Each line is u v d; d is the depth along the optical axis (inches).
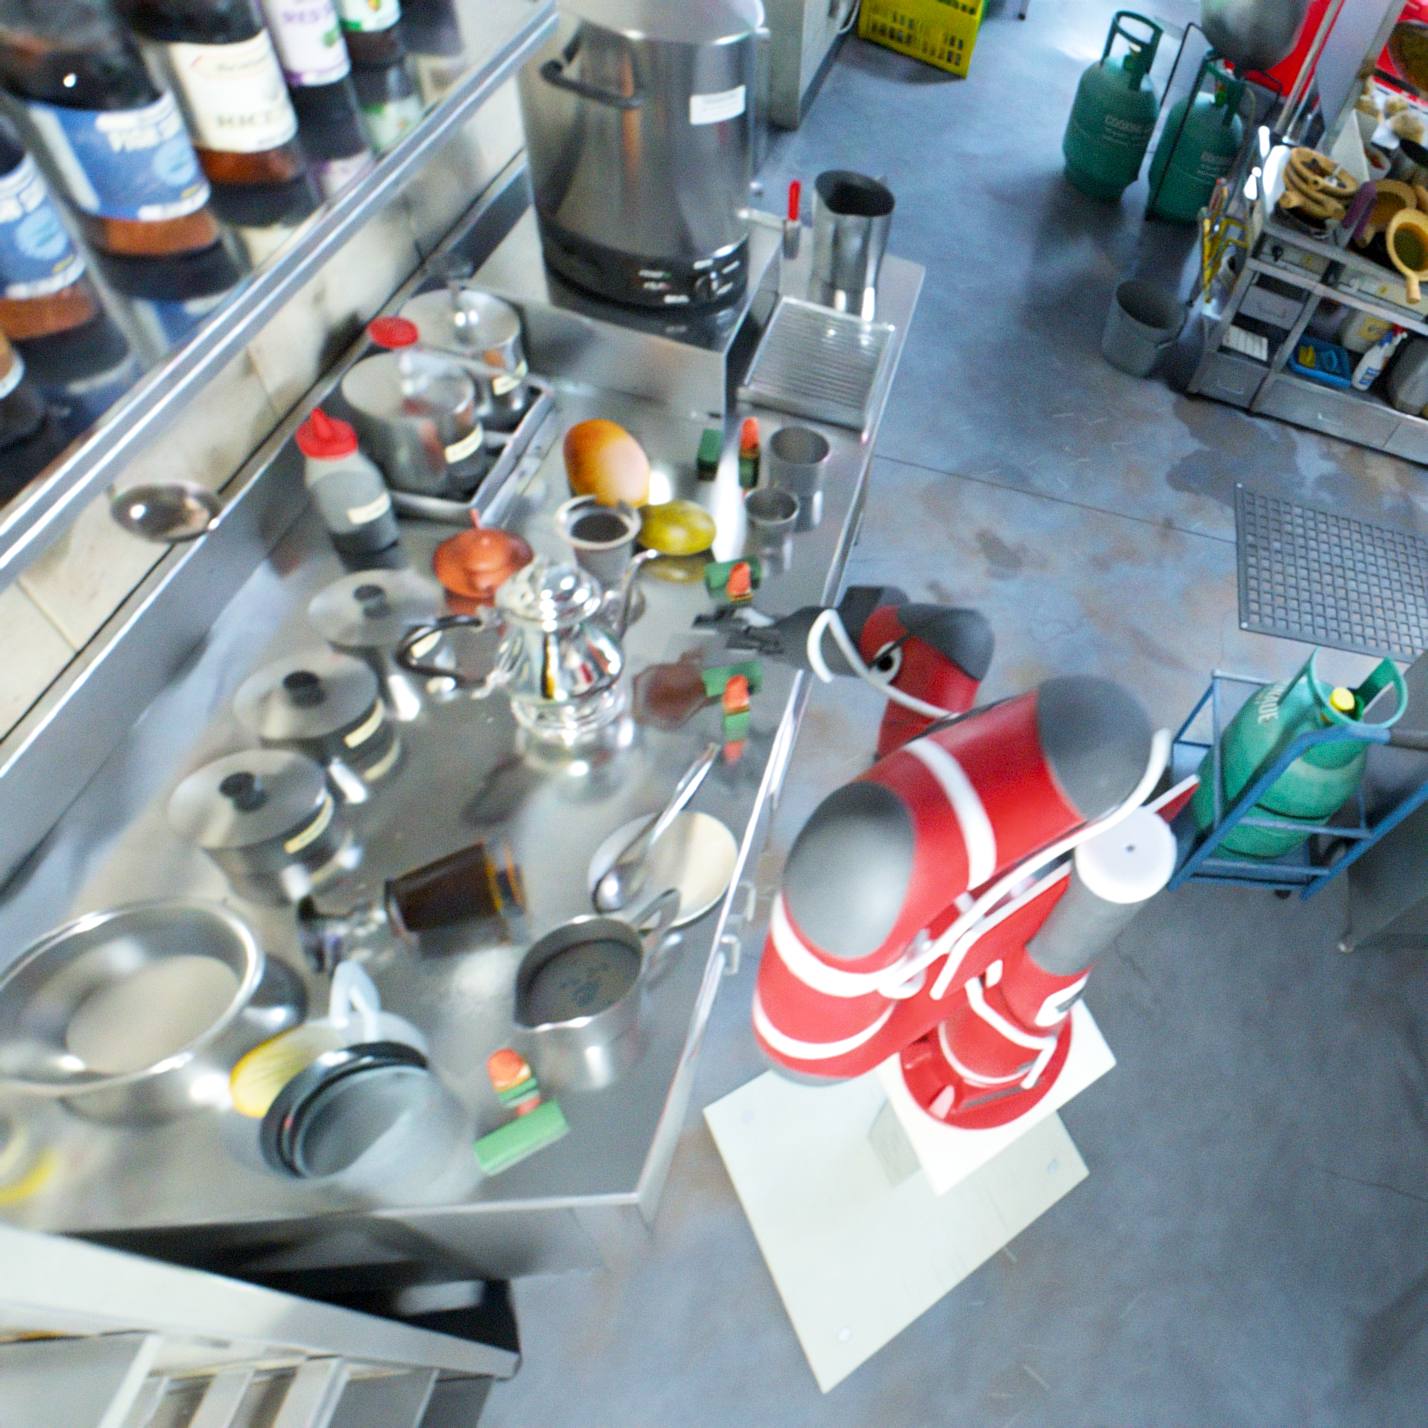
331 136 29.35
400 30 33.02
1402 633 121.13
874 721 82.95
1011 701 26.31
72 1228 28.65
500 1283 54.03
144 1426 25.76
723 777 44.17
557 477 48.78
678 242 49.14
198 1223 29.91
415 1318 51.87
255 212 26.82
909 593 91.88
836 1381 57.67
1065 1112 72.19
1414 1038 89.20
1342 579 122.10
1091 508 109.22
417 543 43.94
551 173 45.67
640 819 41.18
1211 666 103.87
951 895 23.59
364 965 34.89
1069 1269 66.64
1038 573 100.38
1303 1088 81.64
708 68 43.77
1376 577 125.45
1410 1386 72.22
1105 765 25.78
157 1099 30.81
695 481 52.20
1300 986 86.95
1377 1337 73.12
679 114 44.37
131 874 33.49
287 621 39.90
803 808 76.14
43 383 22.09
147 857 33.92
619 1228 41.09
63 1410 17.51
